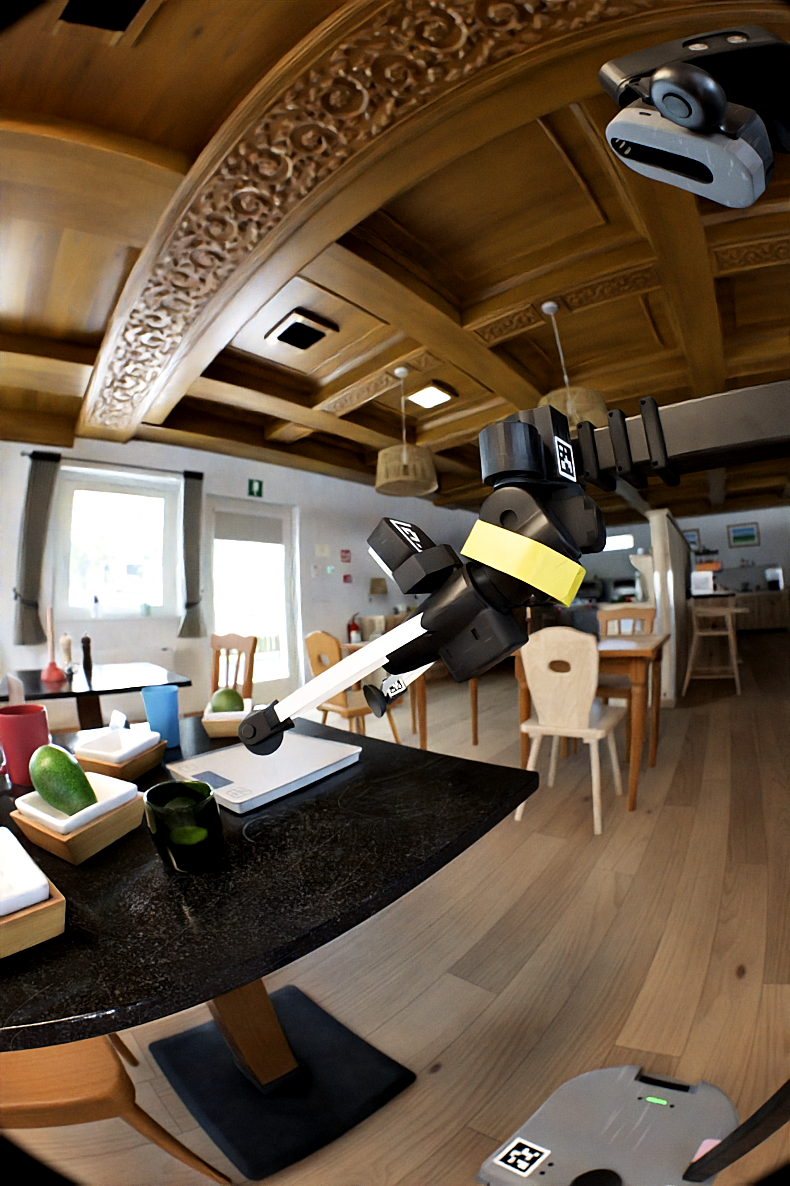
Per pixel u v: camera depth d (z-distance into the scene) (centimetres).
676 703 308.5
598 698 366.9
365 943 90.3
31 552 233.8
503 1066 44.6
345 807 42.3
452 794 45.0
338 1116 31.3
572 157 112.5
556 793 184.6
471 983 72.7
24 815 23.4
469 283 212.8
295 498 450.6
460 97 68.8
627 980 62.8
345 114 74.6
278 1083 36.6
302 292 211.3
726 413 22.4
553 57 48.3
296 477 452.9
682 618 371.9
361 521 525.7
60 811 27.8
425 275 203.2
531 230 165.0
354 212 128.4
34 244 93.5
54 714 243.0
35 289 120.7
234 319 190.3
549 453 28.7
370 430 392.5
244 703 77.6
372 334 263.4
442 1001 67.0
